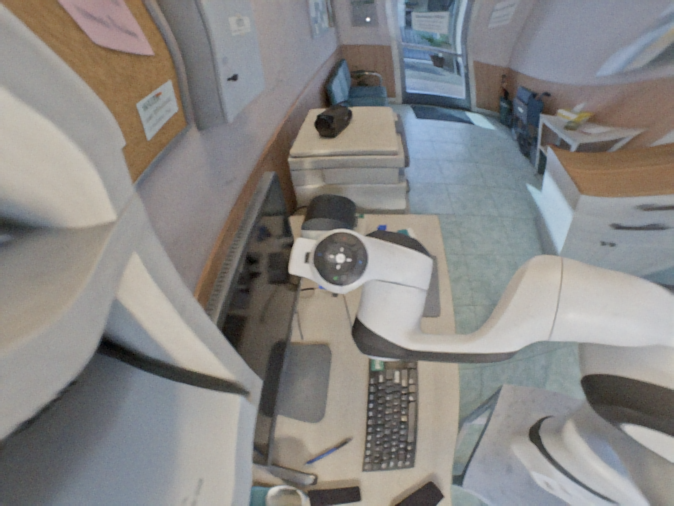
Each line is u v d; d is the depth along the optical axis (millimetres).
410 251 423
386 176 1092
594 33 1891
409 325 418
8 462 130
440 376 712
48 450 129
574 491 547
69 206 69
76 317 53
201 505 104
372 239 436
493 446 639
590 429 443
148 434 127
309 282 959
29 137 53
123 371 158
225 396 152
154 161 449
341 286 396
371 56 3297
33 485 121
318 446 620
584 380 254
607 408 232
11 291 57
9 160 59
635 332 210
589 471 449
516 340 301
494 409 742
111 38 308
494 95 3312
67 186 63
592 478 452
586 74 1864
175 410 143
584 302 227
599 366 245
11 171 61
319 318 869
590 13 1961
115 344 187
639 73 1614
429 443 588
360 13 2682
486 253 1929
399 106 3755
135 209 82
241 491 115
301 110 1508
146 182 456
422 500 451
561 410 661
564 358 1264
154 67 369
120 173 71
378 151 1023
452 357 357
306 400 699
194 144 611
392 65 3366
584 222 1249
